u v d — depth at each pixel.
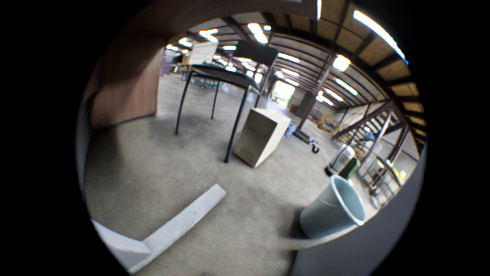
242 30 5.331
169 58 13.346
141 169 0.292
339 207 0.220
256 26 4.615
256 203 0.433
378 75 0.778
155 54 0.335
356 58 1.008
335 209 0.243
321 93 12.793
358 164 0.762
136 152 0.330
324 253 0.148
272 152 0.898
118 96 0.249
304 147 1.396
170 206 0.263
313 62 6.564
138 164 0.297
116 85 0.192
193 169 0.452
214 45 2.371
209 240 0.231
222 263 0.174
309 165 0.969
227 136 0.839
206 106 1.303
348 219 0.188
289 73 12.354
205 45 2.503
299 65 8.448
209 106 1.345
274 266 0.194
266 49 0.594
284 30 1.576
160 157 0.403
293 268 0.180
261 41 6.875
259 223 0.350
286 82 16.742
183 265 0.116
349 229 0.359
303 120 2.273
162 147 0.458
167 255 0.117
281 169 0.733
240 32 5.404
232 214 0.349
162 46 0.333
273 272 0.171
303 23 1.042
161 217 0.211
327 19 0.546
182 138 0.596
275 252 0.248
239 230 0.301
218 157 0.597
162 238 0.140
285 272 0.169
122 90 0.261
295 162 0.905
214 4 0.100
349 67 3.824
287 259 0.222
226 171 0.532
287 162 0.851
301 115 6.504
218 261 0.176
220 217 0.321
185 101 1.208
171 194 0.301
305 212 0.395
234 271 0.158
